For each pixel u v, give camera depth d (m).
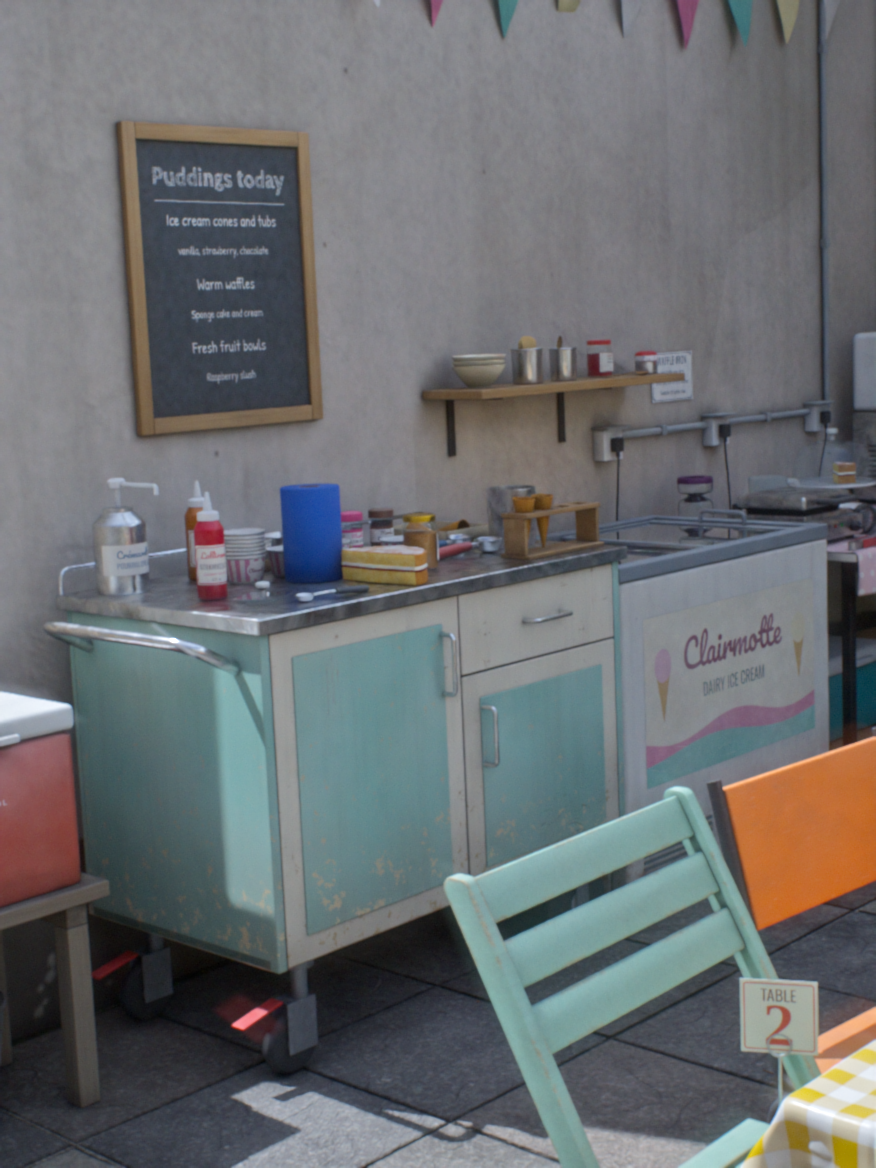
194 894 3.452
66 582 3.703
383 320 4.328
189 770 3.410
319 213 4.152
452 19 4.434
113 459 3.770
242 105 3.962
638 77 4.998
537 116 4.694
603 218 4.926
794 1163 1.541
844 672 4.834
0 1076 3.489
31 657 3.653
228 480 4.005
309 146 4.115
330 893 3.391
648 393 5.131
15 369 3.579
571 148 4.805
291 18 4.049
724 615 4.380
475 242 4.551
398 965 3.996
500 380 4.657
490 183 4.577
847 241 5.873
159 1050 3.582
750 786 2.374
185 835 3.446
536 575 3.757
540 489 4.806
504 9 4.544
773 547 4.523
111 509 3.554
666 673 4.218
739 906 2.139
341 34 4.165
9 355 3.567
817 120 5.691
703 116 5.237
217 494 3.984
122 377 3.773
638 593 4.116
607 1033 3.569
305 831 3.332
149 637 3.245
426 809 3.572
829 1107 1.516
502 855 3.755
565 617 3.861
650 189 5.073
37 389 3.620
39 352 3.618
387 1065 3.461
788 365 5.662
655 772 4.212
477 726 3.674
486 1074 3.401
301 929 3.345
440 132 4.430
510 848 3.773
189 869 3.452
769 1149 1.537
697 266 5.266
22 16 3.537
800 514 4.904
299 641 3.293
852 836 2.498
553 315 4.797
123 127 3.709
